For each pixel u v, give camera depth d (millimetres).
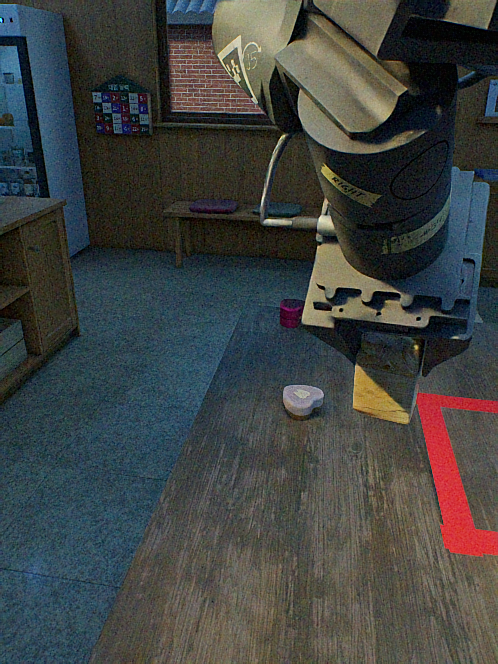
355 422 785
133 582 532
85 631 1389
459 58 175
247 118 3915
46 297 2570
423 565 557
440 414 807
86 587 1507
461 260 265
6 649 1342
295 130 246
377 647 476
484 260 3634
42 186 3653
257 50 219
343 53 189
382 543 582
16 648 1345
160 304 3367
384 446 735
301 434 757
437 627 494
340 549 574
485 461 710
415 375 334
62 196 3906
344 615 503
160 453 2045
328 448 729
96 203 4301
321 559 561
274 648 473
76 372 2587
